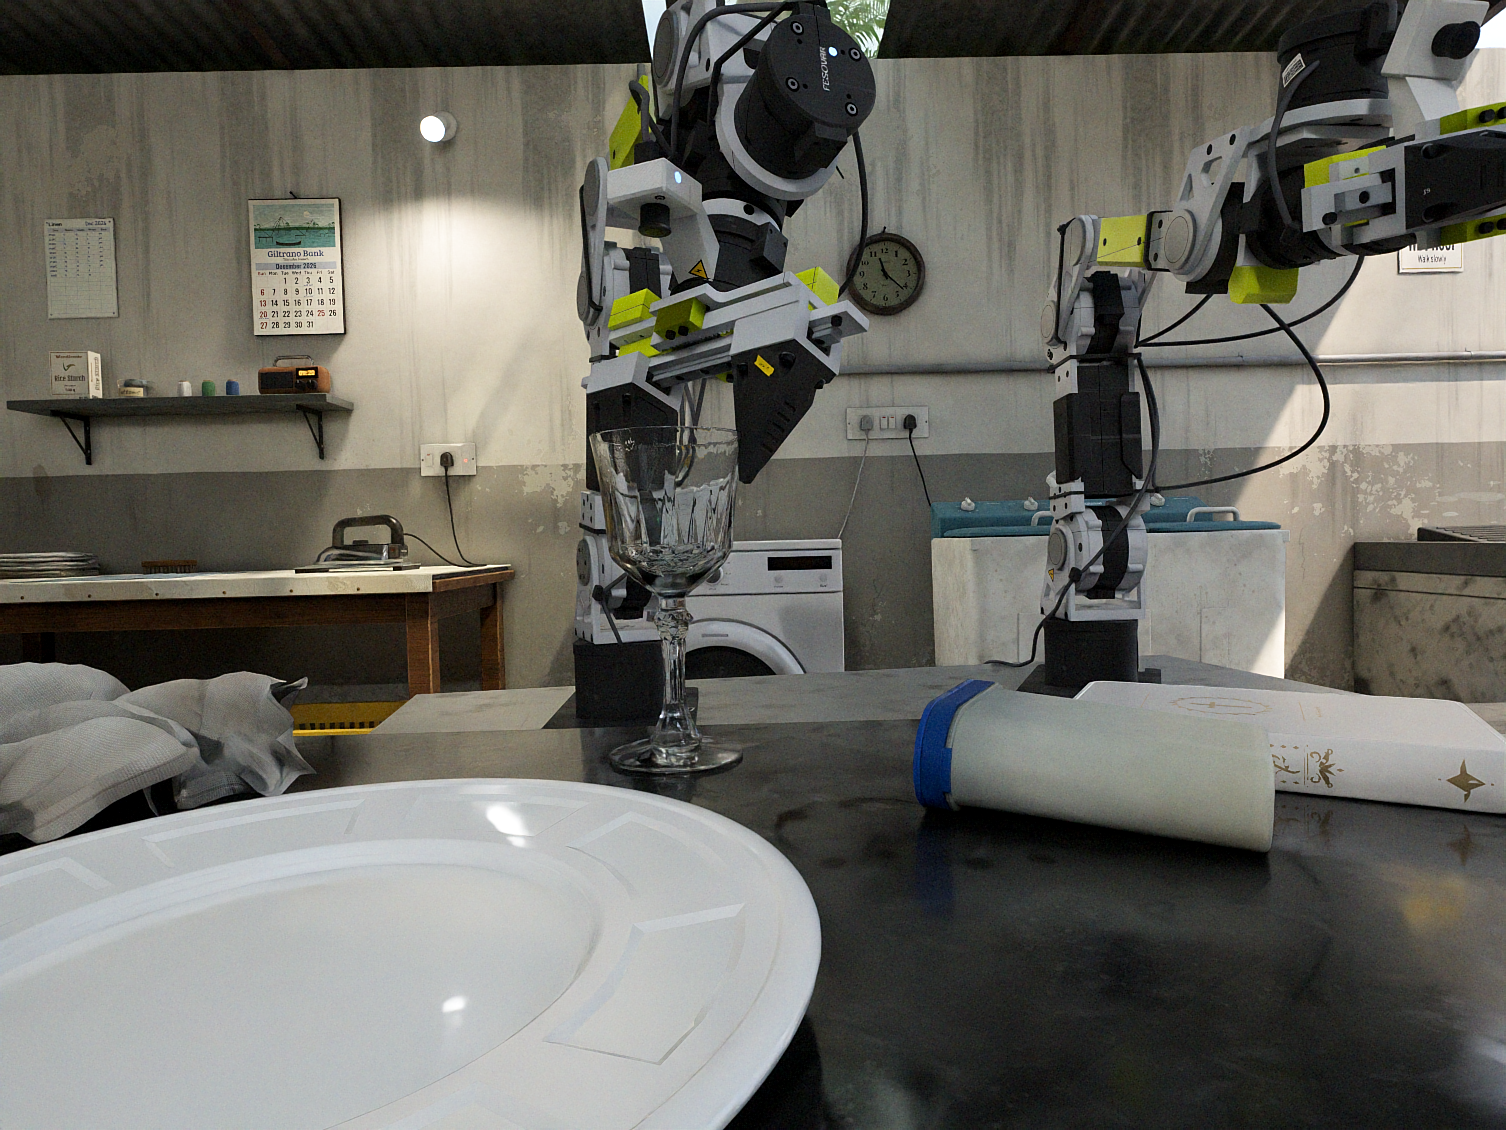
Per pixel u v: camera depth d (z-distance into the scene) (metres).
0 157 2.554
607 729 0.526
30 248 2.562
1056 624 0.839
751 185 0.464
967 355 2.605
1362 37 0.481
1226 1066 0.182
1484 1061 0.181
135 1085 0.171
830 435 2.607
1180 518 2.426
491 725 0.775
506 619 2.610
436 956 0.221
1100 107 2.590
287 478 2.590
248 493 2.590
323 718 2.420
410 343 2.584
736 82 0.463
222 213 2.566
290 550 2.596
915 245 2.594
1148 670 0.925
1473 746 0.339
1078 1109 0.170
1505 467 2.635
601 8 2.482
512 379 2.590
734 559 1.988
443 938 0.231
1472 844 0.303
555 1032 0.174
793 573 1.990
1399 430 2.628
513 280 2.582
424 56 2.686
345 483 2.592
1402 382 2.624
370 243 2.574
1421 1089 0.173
